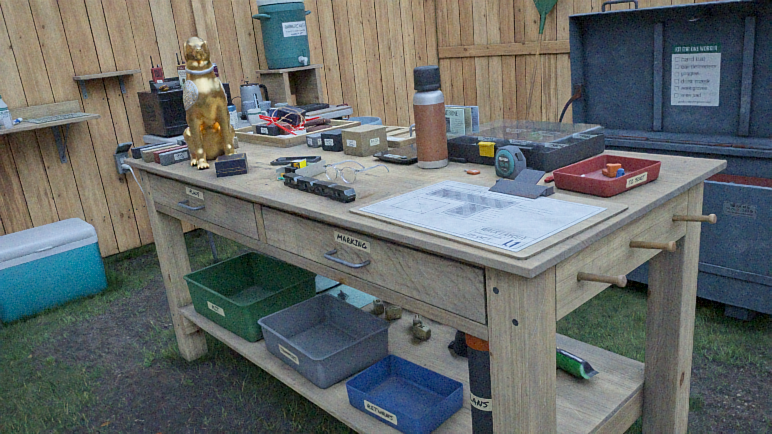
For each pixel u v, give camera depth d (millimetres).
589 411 1533
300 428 1976
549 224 1103
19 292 3010
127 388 2315
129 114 3671
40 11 3270
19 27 3219
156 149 2163
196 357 2478
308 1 4382
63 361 2570
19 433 2099
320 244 1453
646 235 1285
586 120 3369
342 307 2045
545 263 967
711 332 2291
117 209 3717
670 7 2723
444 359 1835
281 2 3810
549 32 4488
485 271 1067
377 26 4847
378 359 1851
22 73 3263
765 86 2663
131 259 3748
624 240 1219
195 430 2022
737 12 2639
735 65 2722
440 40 5298
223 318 2148
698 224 1473
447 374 1756
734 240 2239
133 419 2116
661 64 2943
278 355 1921
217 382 2293
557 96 4586
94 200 3618
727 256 2273
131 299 3089
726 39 2714
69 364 2540
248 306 2002
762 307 2230
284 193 1540
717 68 2781
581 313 2530
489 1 4806
